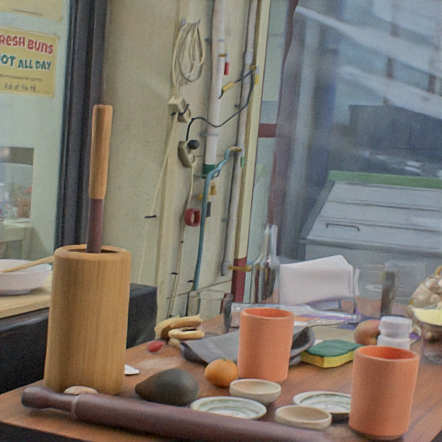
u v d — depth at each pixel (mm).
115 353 1335
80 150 2896
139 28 2830
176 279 3017
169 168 2848
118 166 2909
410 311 1858
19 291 1719
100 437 1176
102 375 1325
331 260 2076
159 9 2796
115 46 2871
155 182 2860
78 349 1312
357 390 1220
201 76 2966
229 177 3249
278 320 1413
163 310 2946
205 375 1414
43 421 1225
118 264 1312
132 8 2833
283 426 1139
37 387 1260
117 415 1196
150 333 1963
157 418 1177
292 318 1431
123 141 2893
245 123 3298
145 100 2846
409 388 1209
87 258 1294
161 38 2803
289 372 1531
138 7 2824
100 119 1304
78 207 2920
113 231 2940
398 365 1193
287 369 1453
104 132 1308
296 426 1191
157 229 2874
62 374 1322
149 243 2890
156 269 2890
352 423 1232
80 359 1313
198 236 3109
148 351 1618
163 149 2837
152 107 2839
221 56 2941
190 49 2765
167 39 2795
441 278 1832
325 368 1568
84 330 1308
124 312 1340
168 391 1266
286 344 1431
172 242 2958
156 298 1968
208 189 2954
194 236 3083
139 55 2839
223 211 3246
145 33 2823
